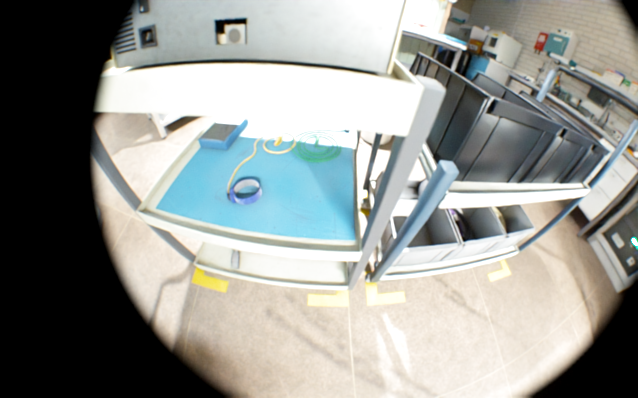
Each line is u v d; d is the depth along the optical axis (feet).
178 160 1.129
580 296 1.935
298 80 0.383
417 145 0.555
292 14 0.396
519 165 1.008
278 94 0.395
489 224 2.102
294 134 1.790
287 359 1.165
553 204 4.238
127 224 1.346
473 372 1.228
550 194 1.102
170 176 0.999
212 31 0.366
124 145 2.283
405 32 4.367
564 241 3.130
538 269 2.516
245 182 1.162
